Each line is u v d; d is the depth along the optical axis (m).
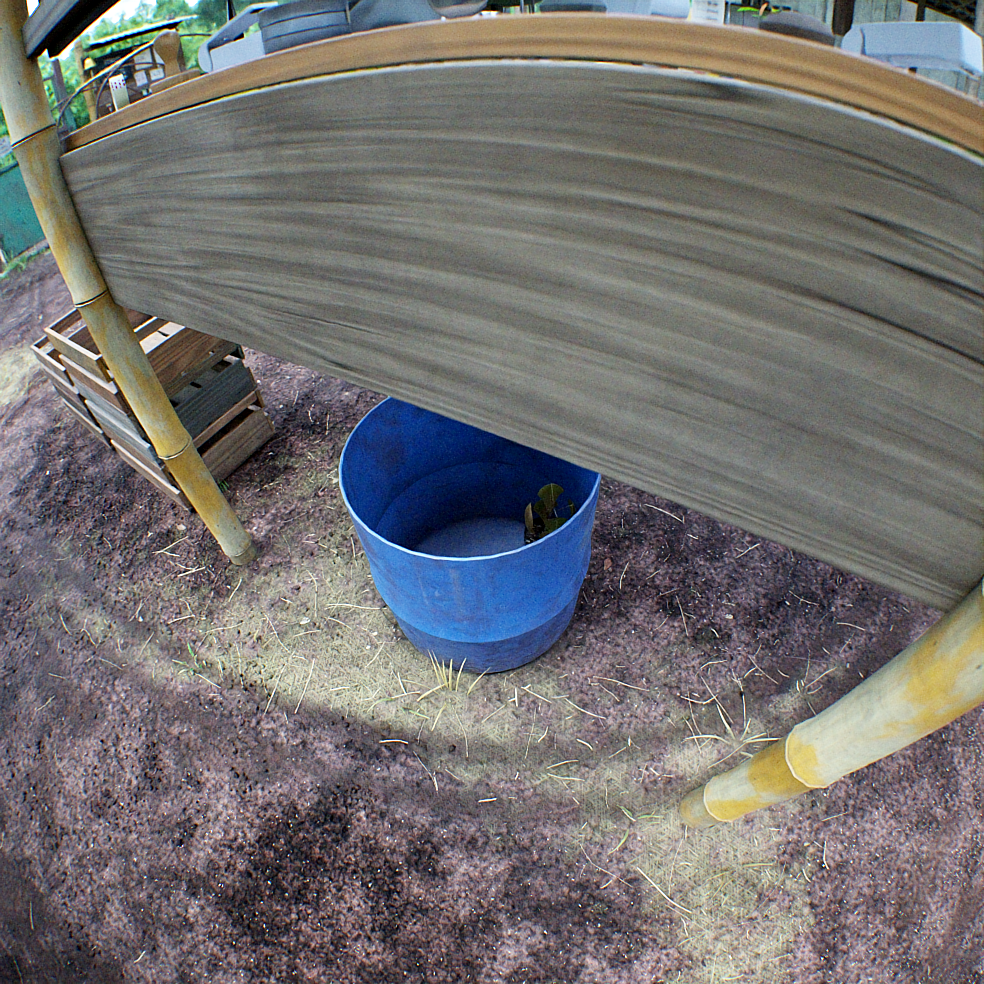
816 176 0.158
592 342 0.275
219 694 0.866
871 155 0.140
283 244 0.348
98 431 1.320
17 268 3.407
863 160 0.143
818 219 0.169
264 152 0.291
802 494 0.264
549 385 0.314
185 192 0.362
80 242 0.527
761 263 0.196
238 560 1.066
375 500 0.881
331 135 0.259
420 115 0.226
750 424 0.255
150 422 0.760
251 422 1.266
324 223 0.313
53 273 2.919
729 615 0.956
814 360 0.211
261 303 0.416
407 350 0.360
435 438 0.938
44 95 0.374
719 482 0.292
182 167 0.341
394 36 0.218
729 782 0.547
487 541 1.101
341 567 1.069
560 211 0.230
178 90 0.310
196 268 0.434
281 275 0.375
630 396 0.287
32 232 3.562
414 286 0.314
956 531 0.215
